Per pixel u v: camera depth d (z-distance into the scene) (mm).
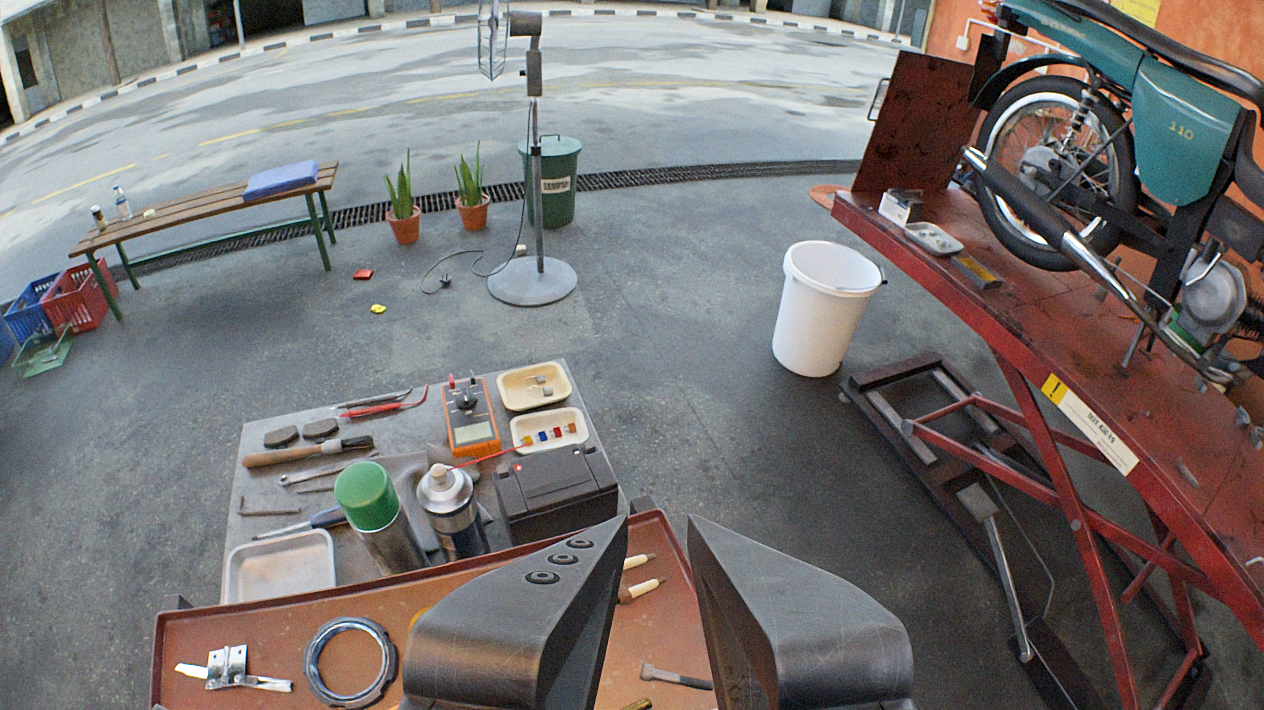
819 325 1830
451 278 2400
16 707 674
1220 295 724
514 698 61
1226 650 954
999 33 1187
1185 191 765
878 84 1383
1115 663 912
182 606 435
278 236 2695
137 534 1232
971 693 1066
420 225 2800
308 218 2500
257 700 384
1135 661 1032
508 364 1971
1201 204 763
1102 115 966
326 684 413
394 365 1930
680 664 466
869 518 1513
